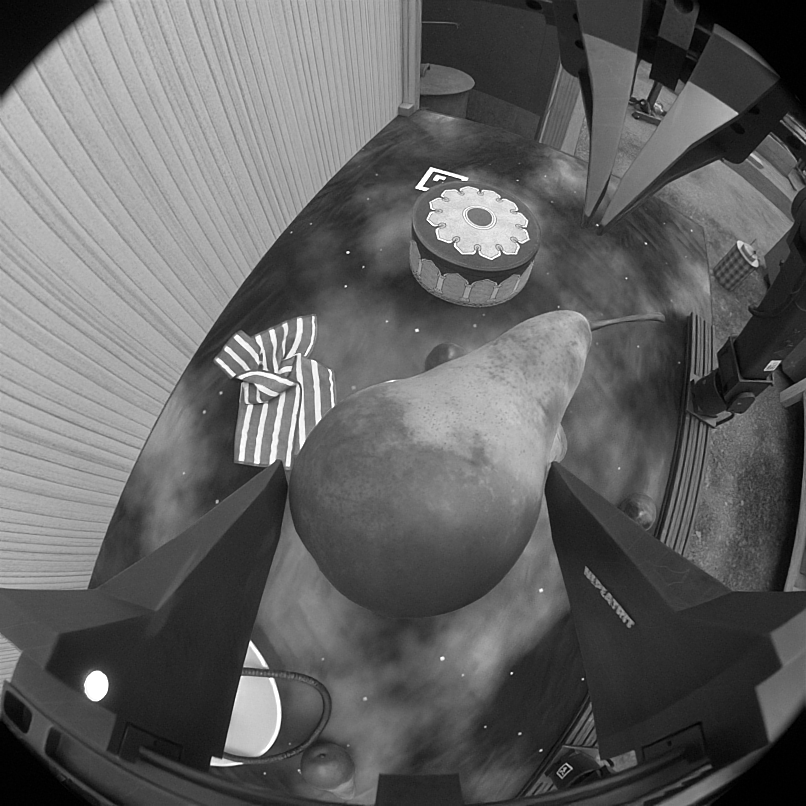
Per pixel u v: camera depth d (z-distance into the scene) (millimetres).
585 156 1790
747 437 1215
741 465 1177
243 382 478
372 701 356
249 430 462
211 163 352
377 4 376
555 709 341
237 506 77
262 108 366
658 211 607
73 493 340
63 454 312
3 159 110
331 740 335
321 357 496
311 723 343
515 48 1217
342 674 368
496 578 84
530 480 87
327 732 339
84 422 336
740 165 2083
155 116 238
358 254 551
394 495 76
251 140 388
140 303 362
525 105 1523
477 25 1192
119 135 214
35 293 215
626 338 503
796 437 1202
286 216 558
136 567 55
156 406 462
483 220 457
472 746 329
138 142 241
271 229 540
